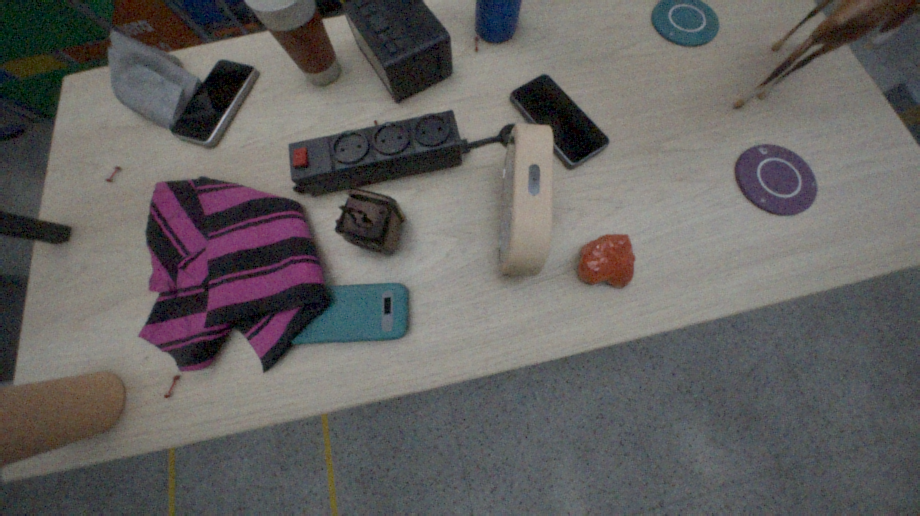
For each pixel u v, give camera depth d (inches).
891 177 11.46
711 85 12.83
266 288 10.38
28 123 59.78
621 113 12.57
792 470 40.09
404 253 11.23
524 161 8.44
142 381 10.29
